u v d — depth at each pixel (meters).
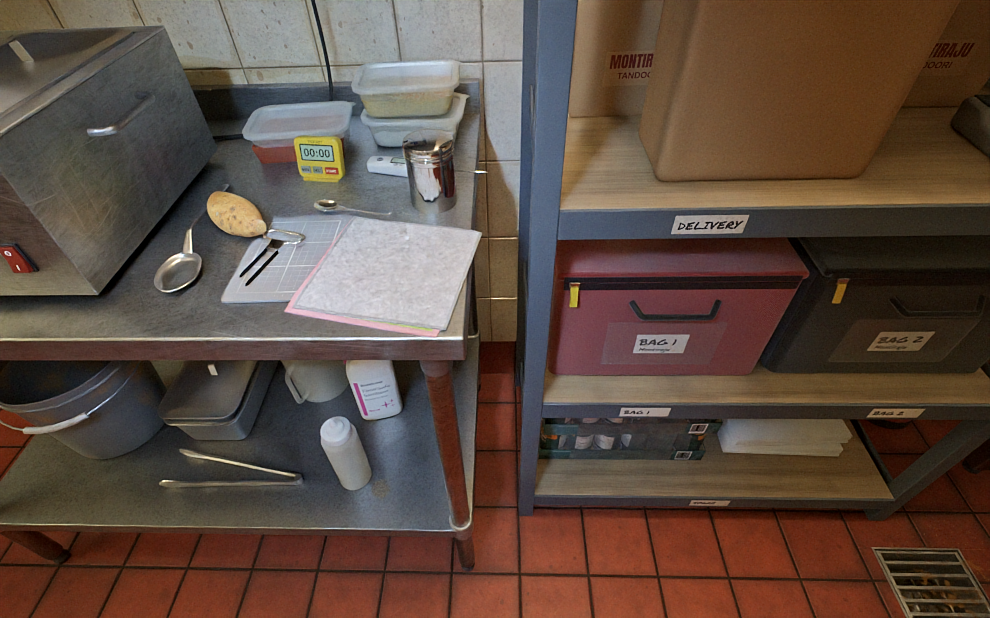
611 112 0.805
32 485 1.109
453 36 0.912
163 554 1.249
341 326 0.585
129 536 1.283
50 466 1.141
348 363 1.074
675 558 1.201
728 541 1.223
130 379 1.078
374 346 0.578
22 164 0.520
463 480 0.884
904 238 0.823
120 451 1.142
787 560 1.189
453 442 0.780
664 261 0.803
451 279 0.629
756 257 0.802
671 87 0.609
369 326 0.581
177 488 1.092
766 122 0.605
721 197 0.638
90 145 0.606
